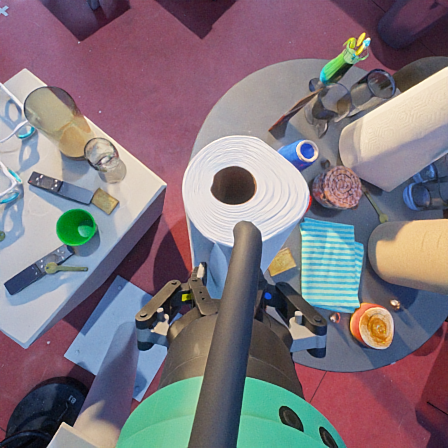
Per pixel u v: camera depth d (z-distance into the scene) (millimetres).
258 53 1910
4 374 1293
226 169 250
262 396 85
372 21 2172
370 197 668
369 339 563
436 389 1690
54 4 1692
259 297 193
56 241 656
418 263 516
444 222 510
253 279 52
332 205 581
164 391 94
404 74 846
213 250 217
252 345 121
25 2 1659
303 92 692
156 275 1506
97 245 671
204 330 132
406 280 562
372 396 1606
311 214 632
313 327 169
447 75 435
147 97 1692
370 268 634
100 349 1377
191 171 247
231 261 56
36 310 621
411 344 618
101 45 1699
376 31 2160
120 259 1284
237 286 50
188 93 1750
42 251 646
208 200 230
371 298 621
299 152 560
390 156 568
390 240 586
